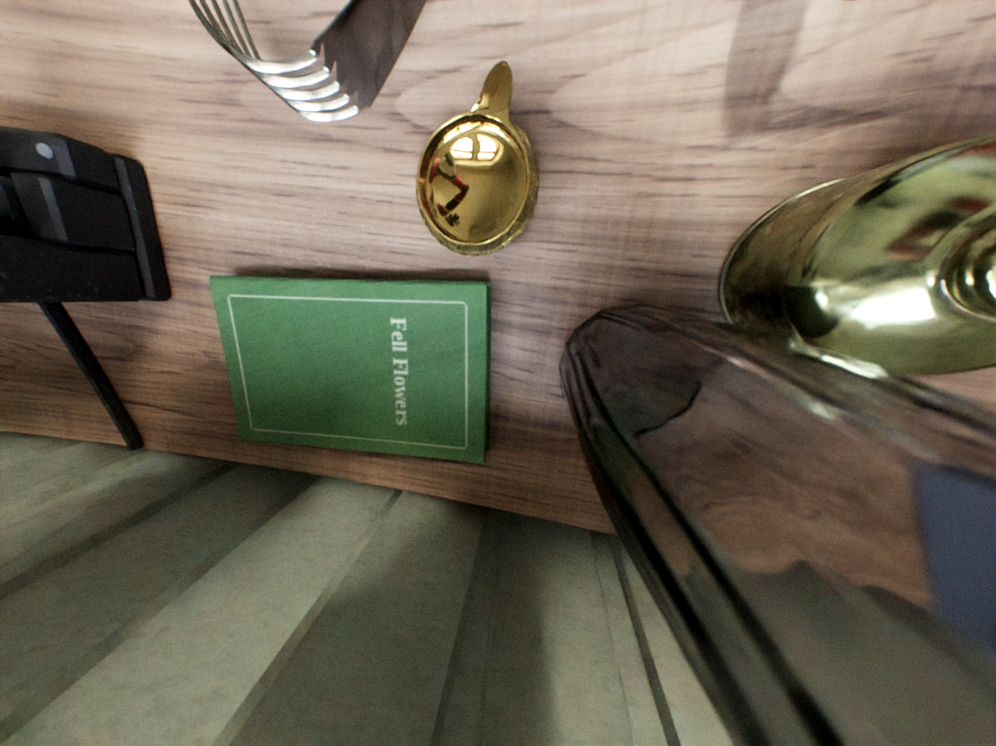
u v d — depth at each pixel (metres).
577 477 0.218
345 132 0.196
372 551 0.230
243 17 0.184
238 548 0.229
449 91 0.181
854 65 0.152
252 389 0.230
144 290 0.231
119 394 0.275
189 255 0.235
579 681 0.164
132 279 0.222
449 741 0.146
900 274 0.114
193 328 0.249
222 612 0.183
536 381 0.208
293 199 0.211
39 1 0.213
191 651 0.167
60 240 0.195
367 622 0.180
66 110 0.226
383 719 0.146
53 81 0.223
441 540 0.235
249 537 0.237
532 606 0.195
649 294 0.184
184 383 0.262
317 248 0.216
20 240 0.184
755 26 0.154
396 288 0.193
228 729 0.144
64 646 0.171
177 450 0.279
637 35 0.161
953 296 0.109
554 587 0.208
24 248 0.183
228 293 0.215
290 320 0.212
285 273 0.224
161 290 0.237
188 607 0.186
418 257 0.204
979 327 0.113
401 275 0.209
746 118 0.161
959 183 0.110
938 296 0.112
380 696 0.152
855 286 0.120
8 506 0.255
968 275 0.105
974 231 0.106
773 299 0.142
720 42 0.157
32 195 0.191
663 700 0.163
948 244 0.109
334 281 0.200
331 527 0.240
